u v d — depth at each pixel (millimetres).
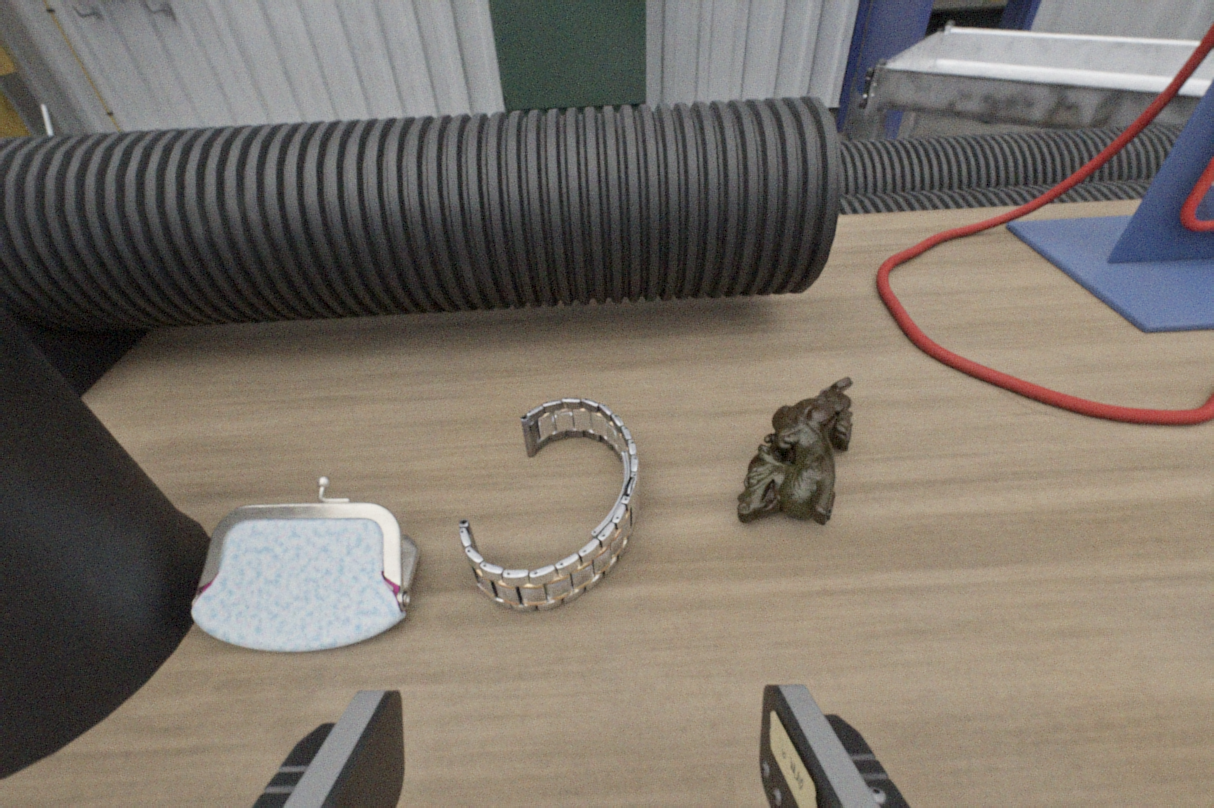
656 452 295
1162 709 194
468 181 285
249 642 218
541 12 2781
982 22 5779
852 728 100
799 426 269
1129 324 364
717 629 222
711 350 360
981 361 341
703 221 296
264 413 330
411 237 295
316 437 313
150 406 339
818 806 83
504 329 387
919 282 413
